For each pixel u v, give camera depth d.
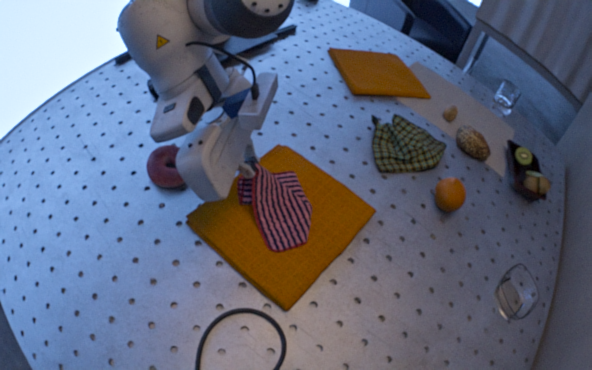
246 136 0.474
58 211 0.476
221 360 0.406
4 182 0.464
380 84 0.864
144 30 0.296
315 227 0.556
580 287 0.487
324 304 0.491
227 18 0.287
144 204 0.533
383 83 0.869
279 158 0.634
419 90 0.892
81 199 0.505
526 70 3.601
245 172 0.496
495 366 0.447
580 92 1.111
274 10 0.295
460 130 0.803
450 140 0.801
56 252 0.429
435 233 0.611
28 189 0.479
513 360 0.454
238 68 0.817
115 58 0.751
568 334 0.423
